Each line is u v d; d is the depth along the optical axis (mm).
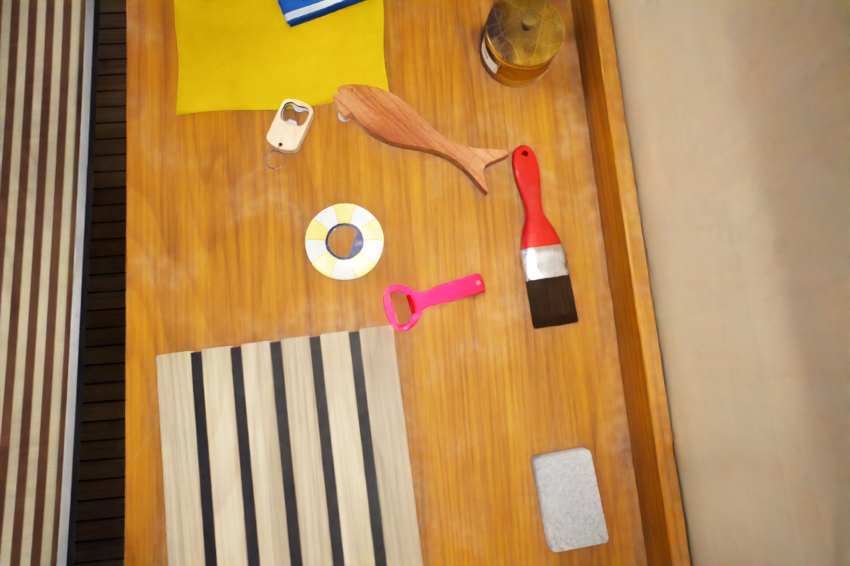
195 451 524
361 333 546
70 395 666
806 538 353
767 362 375
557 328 583
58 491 642
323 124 609
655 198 515
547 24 577
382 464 527
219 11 625
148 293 575
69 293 677
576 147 615
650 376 519
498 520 552
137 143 599
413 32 630
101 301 1419
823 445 332
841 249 307
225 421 529
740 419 410
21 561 630
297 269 584
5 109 711
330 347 543
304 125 598
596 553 550
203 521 516
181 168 596
